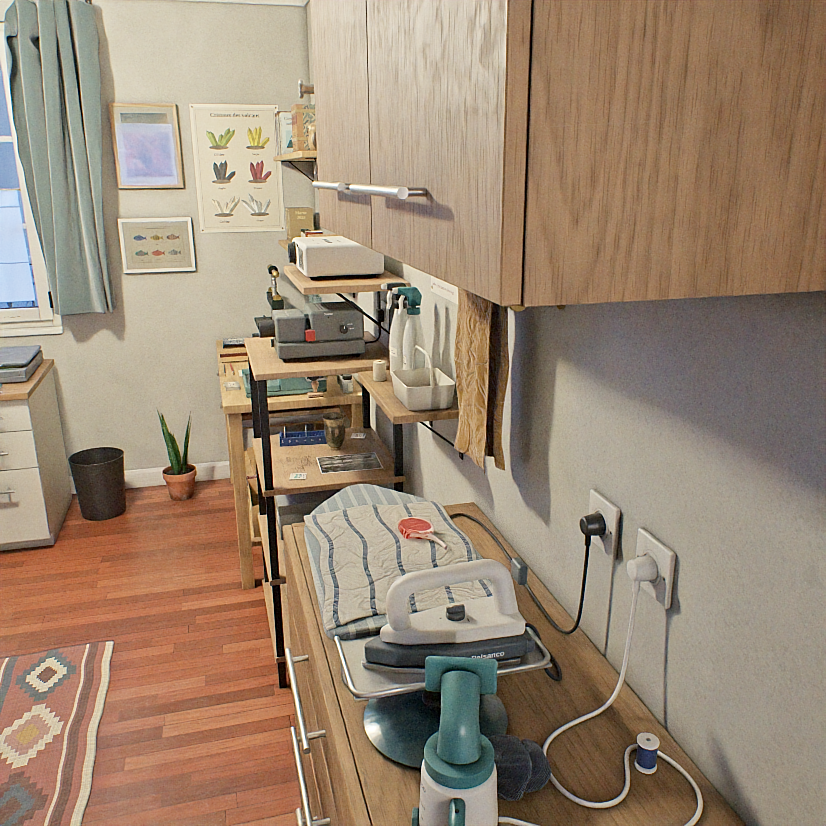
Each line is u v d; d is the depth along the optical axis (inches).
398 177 35.81
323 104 54.34
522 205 23.94
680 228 25.52
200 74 143.76
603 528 46.73
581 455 49.92
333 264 89.29
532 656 43.03
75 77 134.17
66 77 133.32
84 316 150.74
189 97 144.40
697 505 38.09
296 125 123.91
